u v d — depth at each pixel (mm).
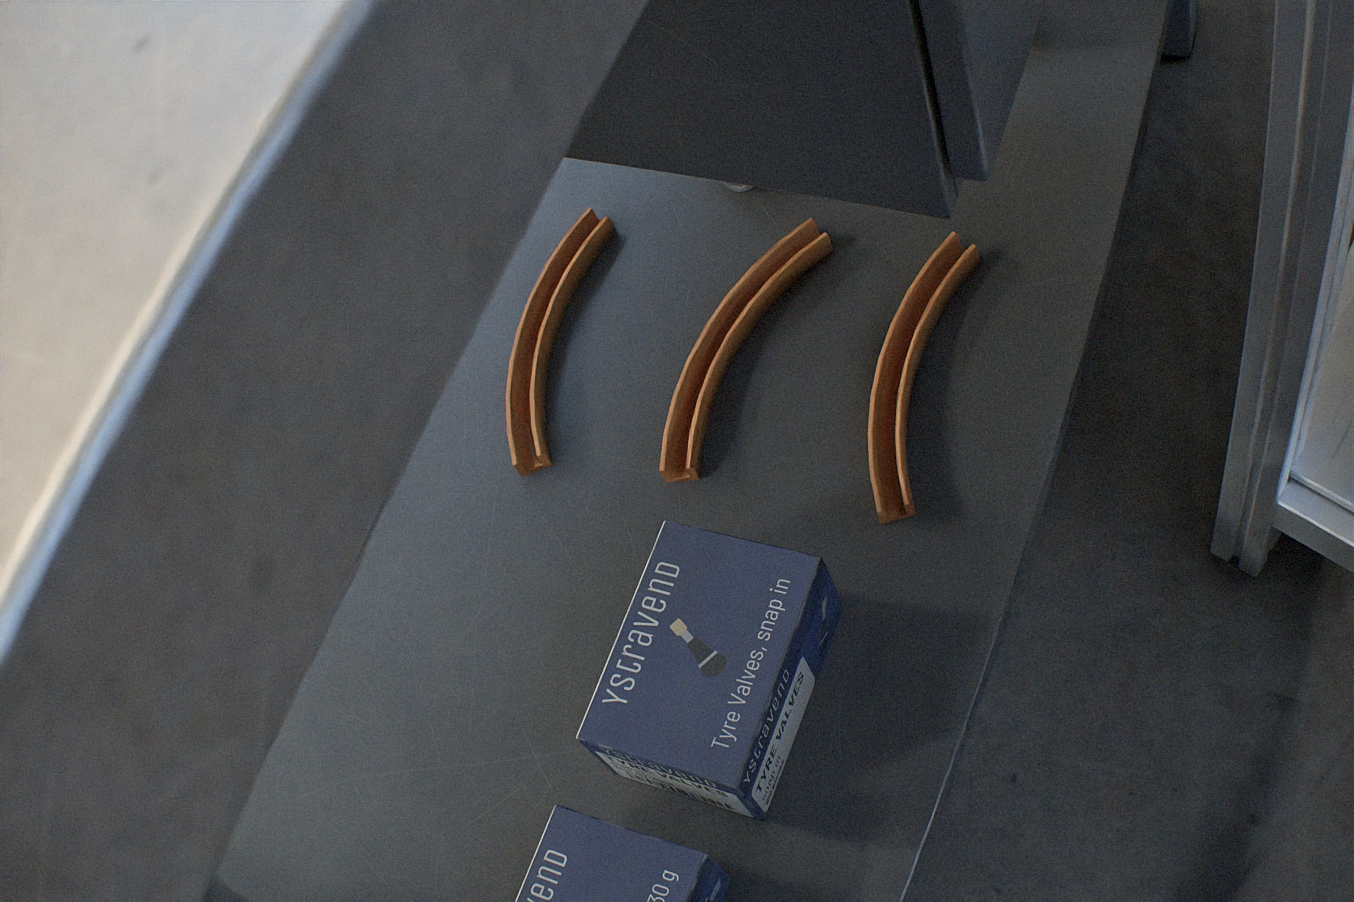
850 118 532
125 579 112
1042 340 891
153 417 111
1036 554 1004
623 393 962
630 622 801
